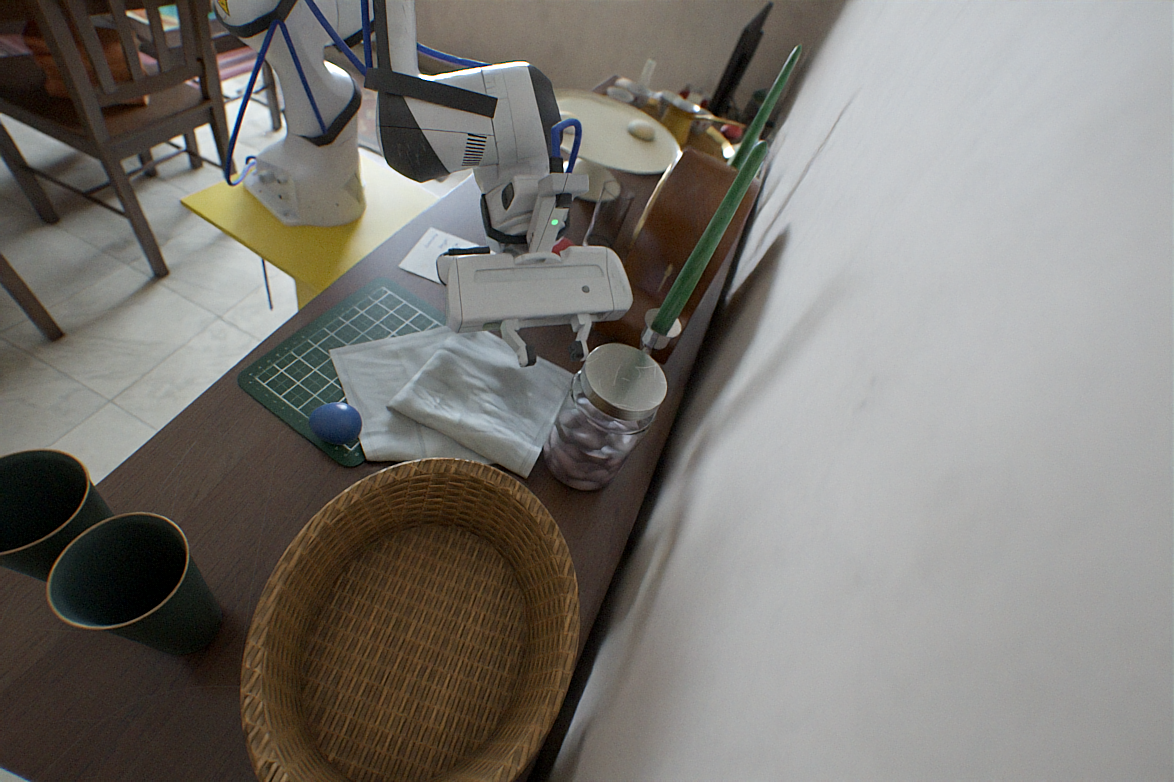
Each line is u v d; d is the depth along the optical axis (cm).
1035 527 12.3
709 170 66.1
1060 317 14.8
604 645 49.8
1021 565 12.2
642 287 71.1
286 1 60.0
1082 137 17.7
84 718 35.9
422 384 60.5
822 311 38.0
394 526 49.8
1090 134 17.4
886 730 13.5
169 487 47.1
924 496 17.2
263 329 162.3
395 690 42.5
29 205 164.9
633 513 60.0
